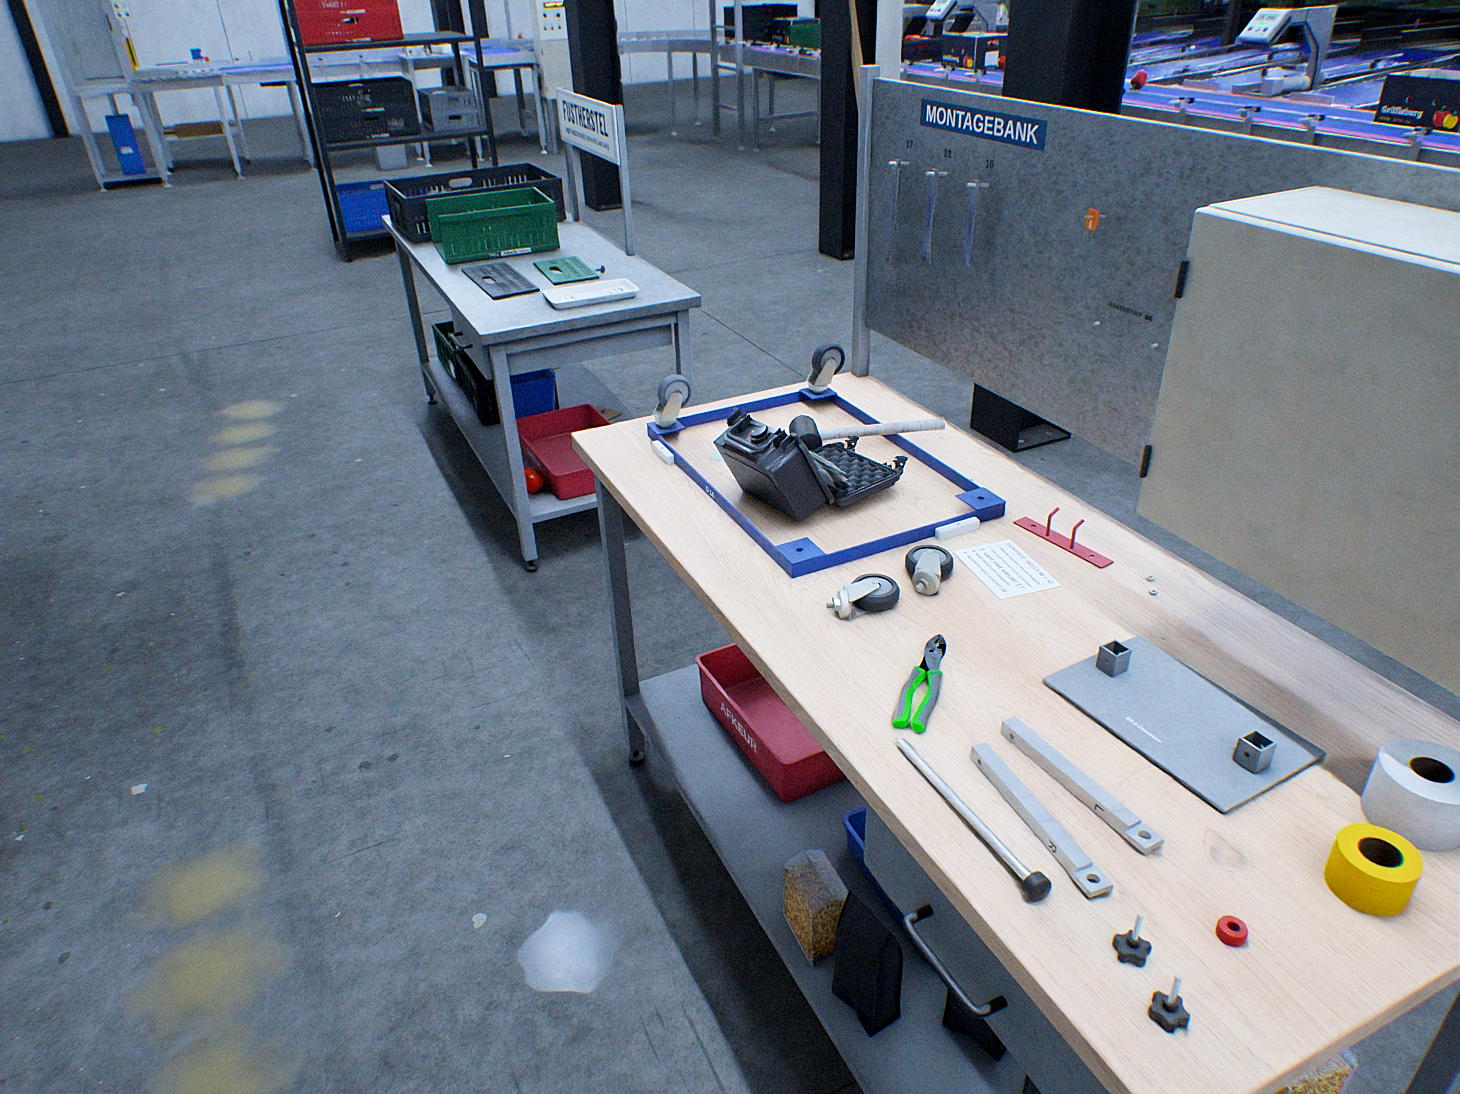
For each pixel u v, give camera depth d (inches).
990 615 57.83
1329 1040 35.23
